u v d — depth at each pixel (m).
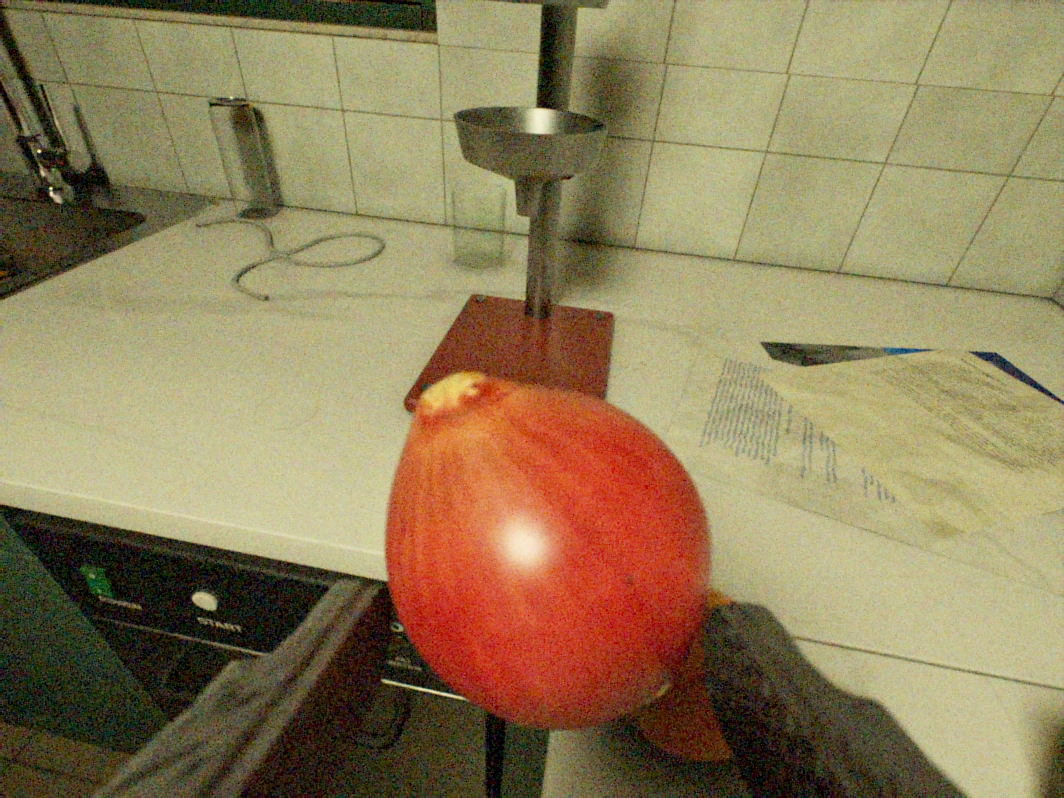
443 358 0.497
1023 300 0.733
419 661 0.489
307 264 0.683
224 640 0.539
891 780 0.065
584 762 0.250
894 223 0.722
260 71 0.753
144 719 0.757
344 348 0.531
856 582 0.341
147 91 0.798
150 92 0.799
